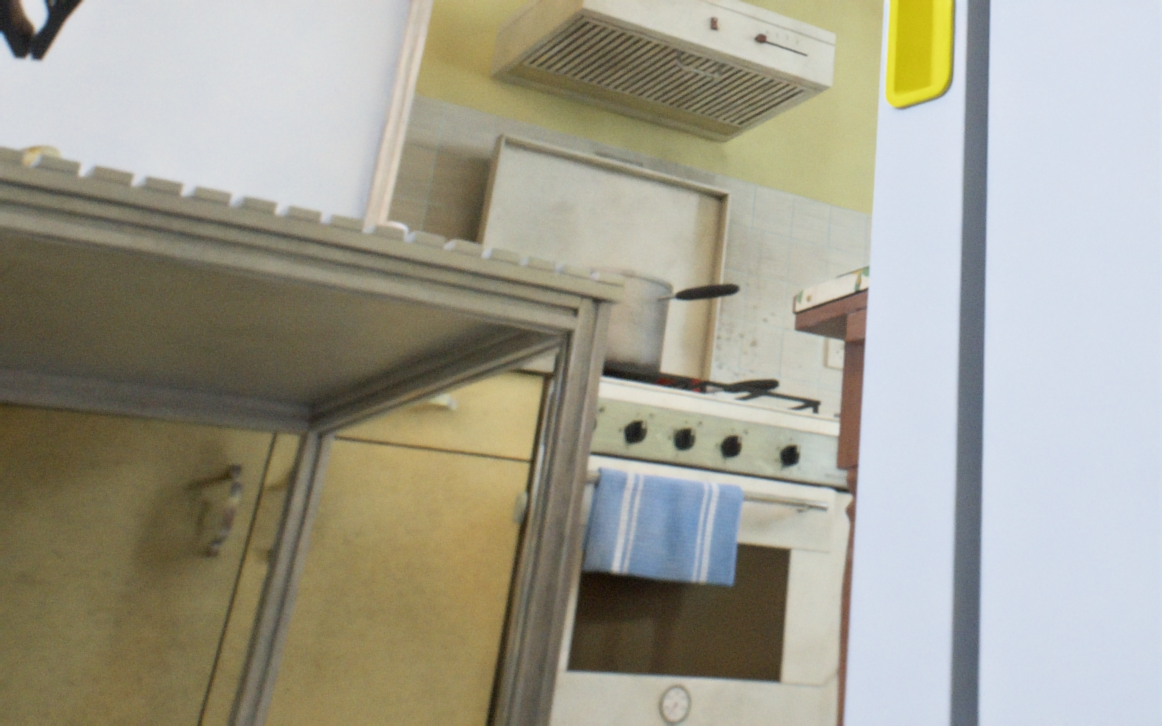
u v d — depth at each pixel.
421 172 3.110
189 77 2.252
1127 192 0.434
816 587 2.678
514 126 3.269
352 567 2.252
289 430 2.142
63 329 1.774
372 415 2.037
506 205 3.116
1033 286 0.445
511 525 2.409
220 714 2.101
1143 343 0.412
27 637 2.007
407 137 3.116
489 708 2.340
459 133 3.188
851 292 1.533
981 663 0.411
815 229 3.664
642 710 2.422
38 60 1.367
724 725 2.496
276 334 1.780
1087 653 0.391
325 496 2.261
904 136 0.506
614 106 3.395
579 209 3.213
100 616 2.057
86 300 1.652
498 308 1.525
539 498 1.516
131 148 2.174
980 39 0.509
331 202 2.319
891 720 0.425
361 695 2.208
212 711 2.097
